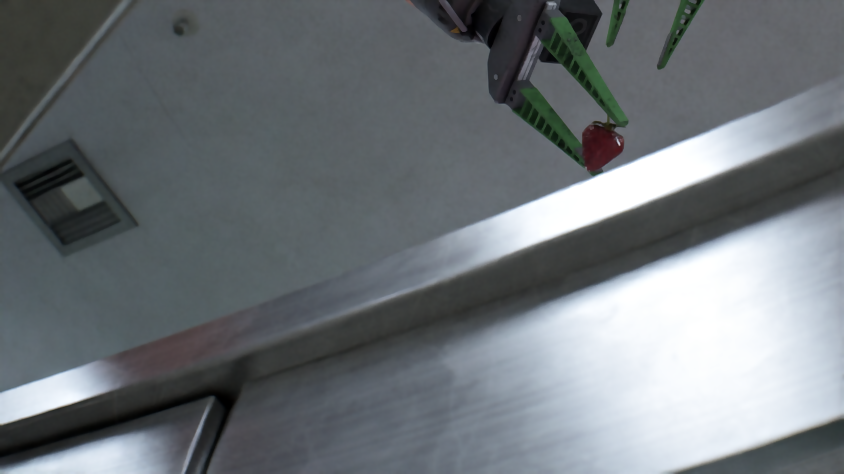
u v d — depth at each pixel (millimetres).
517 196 2582
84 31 279
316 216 2625
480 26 937
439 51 2400
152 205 2625
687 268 414
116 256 2712
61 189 2606
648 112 2466
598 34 2374
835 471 512
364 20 2366
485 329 440
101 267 2734
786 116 440
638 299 411
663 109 2462
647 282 418
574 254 445
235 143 2528
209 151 2541
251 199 2606
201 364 485
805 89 2434
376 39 2388
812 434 314
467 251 465
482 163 2539
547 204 469
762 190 428
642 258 434
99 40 320
